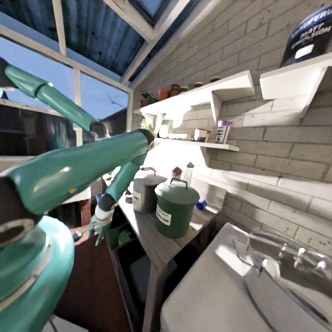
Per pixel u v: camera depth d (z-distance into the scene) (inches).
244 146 23.75
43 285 7.76
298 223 18.28
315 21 12.42
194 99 27.82
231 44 24.95
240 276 13.47
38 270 8.14
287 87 16.23
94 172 8.47
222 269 13.99
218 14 26.89
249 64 22.54
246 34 22.74
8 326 6.07
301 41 13.35
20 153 118.04
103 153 9.13
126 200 24.64
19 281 6.84
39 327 7.01
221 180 27.85
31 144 125.24
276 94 18.35
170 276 31.23
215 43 27.71
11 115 123.46
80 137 55.41
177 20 33.27
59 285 8.52
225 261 15.07
